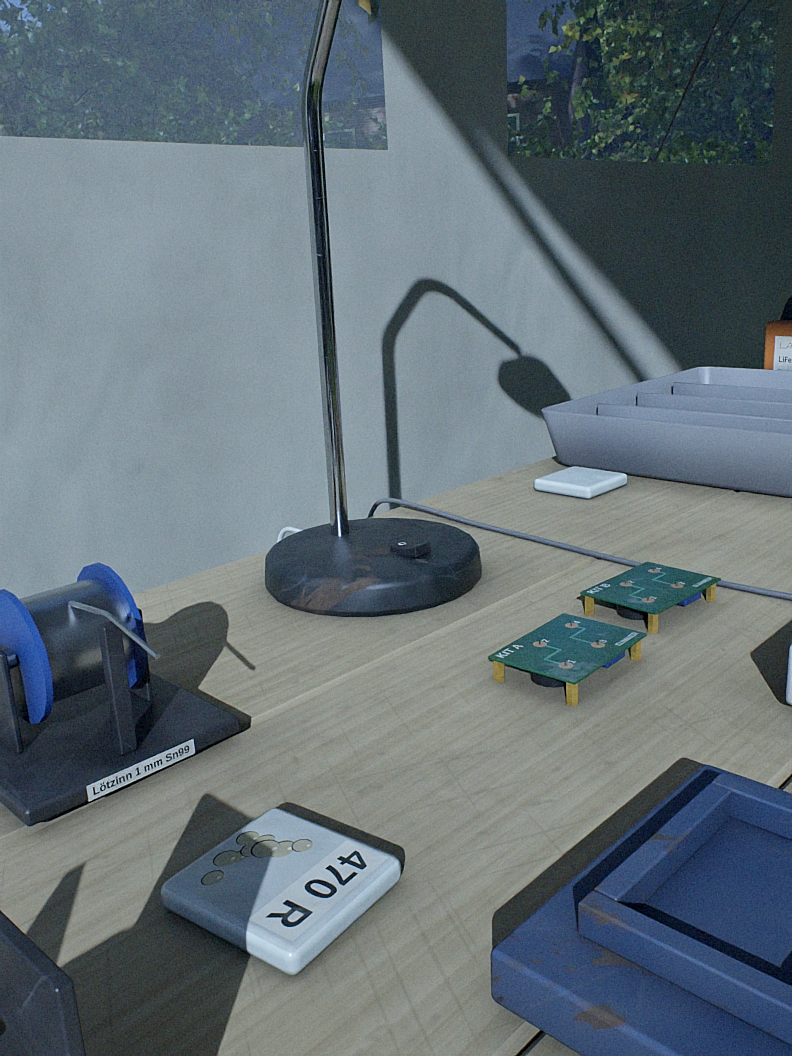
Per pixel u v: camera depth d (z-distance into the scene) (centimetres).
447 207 99.4
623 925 26.0
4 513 71.4
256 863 33.0
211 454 83.8
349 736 43.4
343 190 89.2
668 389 106.8
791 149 156.7
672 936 25.5
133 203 74.8
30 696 40.9
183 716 43.5
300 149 85.2
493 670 49.3
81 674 41.2
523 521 74.6
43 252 70.3
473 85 99.6
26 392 71.1
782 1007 23.1
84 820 38.0
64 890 33.9
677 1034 23.8
